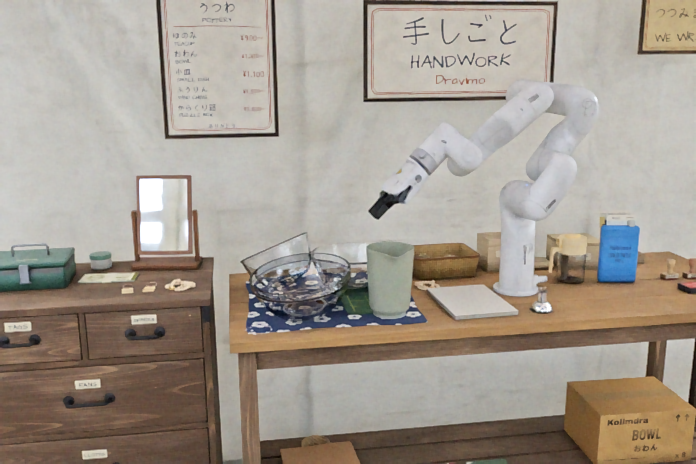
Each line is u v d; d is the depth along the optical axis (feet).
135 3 7.051
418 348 5.922
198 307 5.996
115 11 7.112
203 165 7.535
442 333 5.802
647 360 8.350
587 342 6.161
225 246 7.747
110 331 5.924
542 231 8.298
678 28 7.737
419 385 8.467
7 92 7.016
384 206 6.136
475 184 8.040
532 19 7.476
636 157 8.306
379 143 7.823
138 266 6.817
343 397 8.378
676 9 7.685
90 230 7.489
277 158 7.694
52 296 6.061
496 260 7.380
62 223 7.403
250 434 5.815
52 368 5.937
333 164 7.881
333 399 8.361
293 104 7.570
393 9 7.229
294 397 8.322
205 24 6.966
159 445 6.219
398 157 7.884
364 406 8.458
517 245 6.535
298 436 8.424
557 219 8.281
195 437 6.255
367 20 7.201
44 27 7.041
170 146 7.401
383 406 8.494
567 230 8.327
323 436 7.498
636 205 8.433
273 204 7.809
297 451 7.209
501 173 8.082
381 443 7.555
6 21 6.862
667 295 6.592
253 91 7.180
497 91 7.591
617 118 8.139
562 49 7.866
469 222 8.132
